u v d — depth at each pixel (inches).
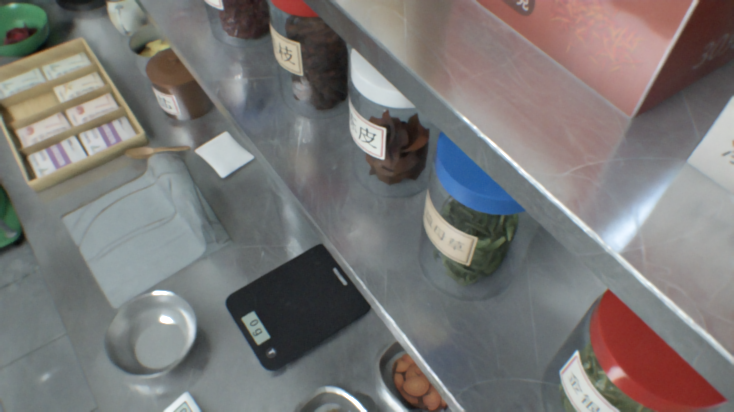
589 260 9.98
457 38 12.65
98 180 46.86
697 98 11.56
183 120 50.74
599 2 10.55
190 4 33.64
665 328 9.18
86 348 38.34
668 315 8.98
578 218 9.80
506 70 12.03
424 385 36.18
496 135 10.92
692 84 11.81
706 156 10.13
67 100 50.59
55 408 68.77
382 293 22.51
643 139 10.89
